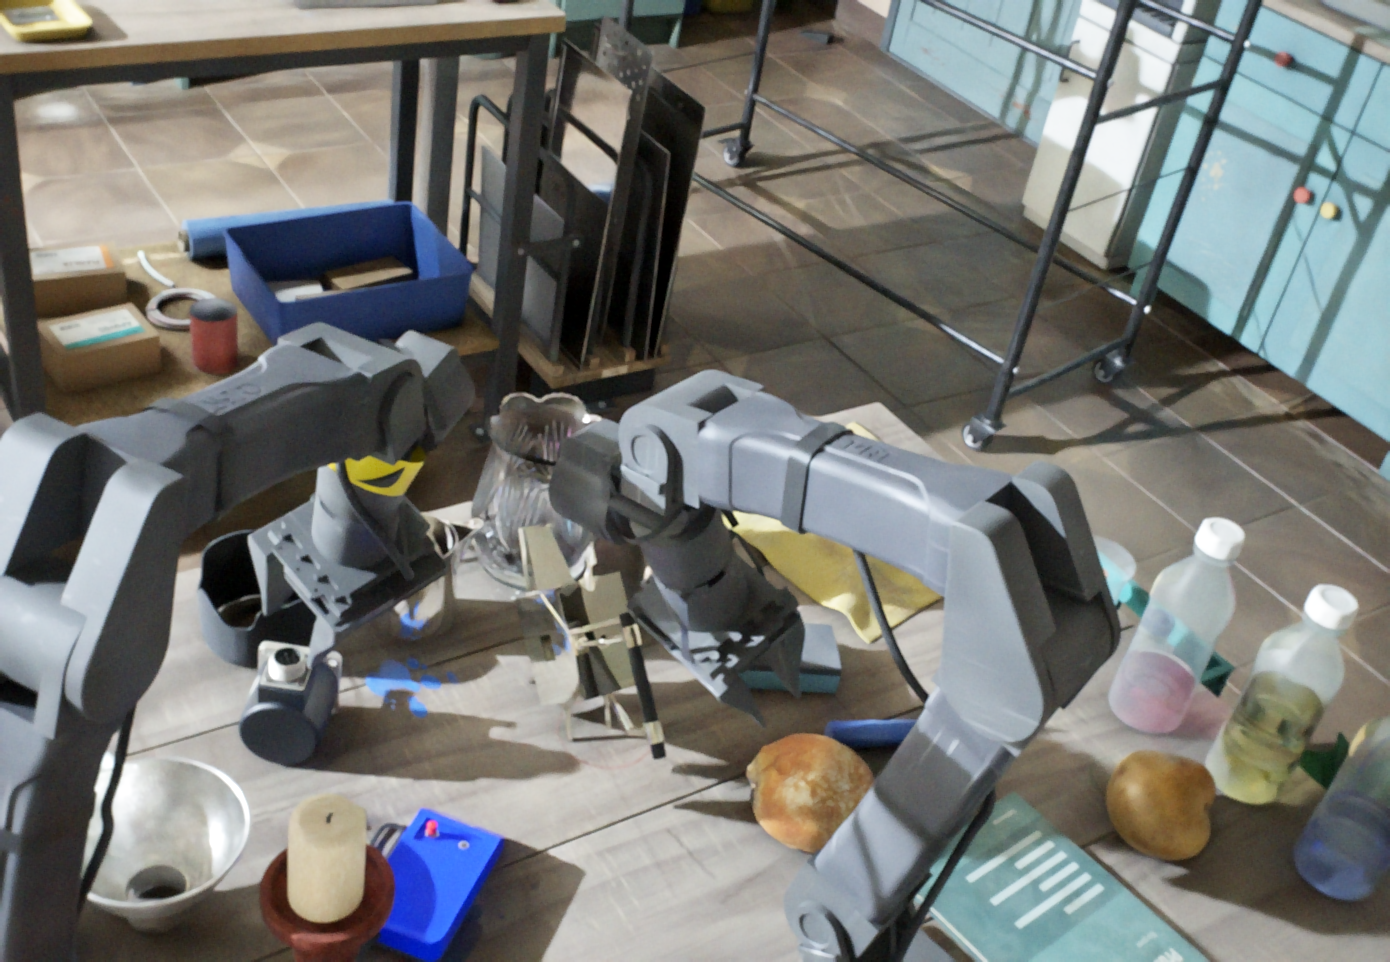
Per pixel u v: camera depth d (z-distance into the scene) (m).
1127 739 1.351
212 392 0.827
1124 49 3.615
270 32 2.188
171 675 1.241
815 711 1.319
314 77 4.098
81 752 0.758
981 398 3.275
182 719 1.205
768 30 3.803
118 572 0.712
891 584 1.475
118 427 0.764
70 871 0.802
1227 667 1.963
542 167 3.099
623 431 0.944
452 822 1.125
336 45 2.246
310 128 3.843
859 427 1.691
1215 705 1.406
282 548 1.044
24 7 2.118
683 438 0.911
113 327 2.476
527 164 2.570
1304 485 3.188
